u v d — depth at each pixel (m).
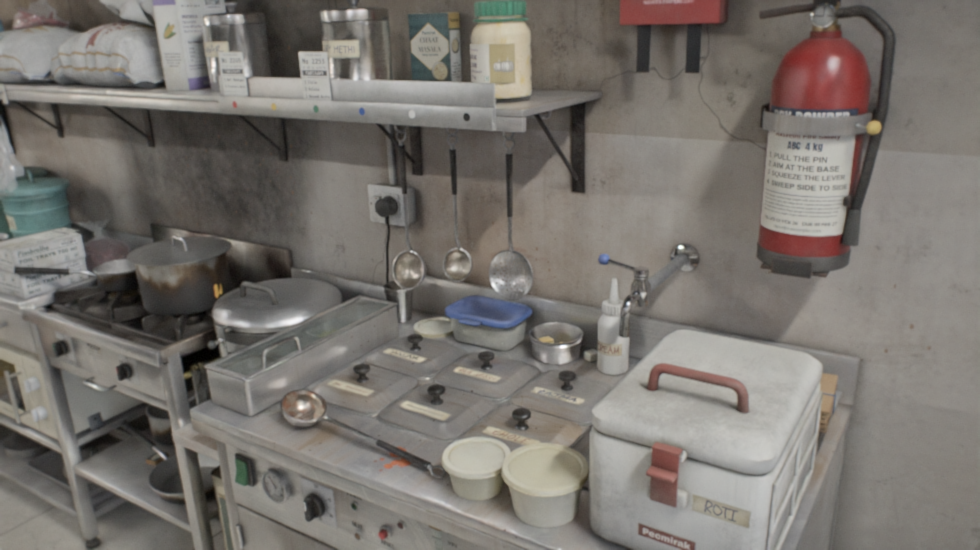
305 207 1.999
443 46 1.550
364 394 1.413
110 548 2.371
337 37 1.456
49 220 2.347
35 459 2.596
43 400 2.260
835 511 1.411
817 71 1.109
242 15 1.624
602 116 1.474
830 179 1.147
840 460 1.365
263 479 1.411
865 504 1.416
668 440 0.924
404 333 1.731
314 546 1.398
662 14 1.307
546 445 1.137
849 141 1.132
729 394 0.997
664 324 1.514
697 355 1.110
